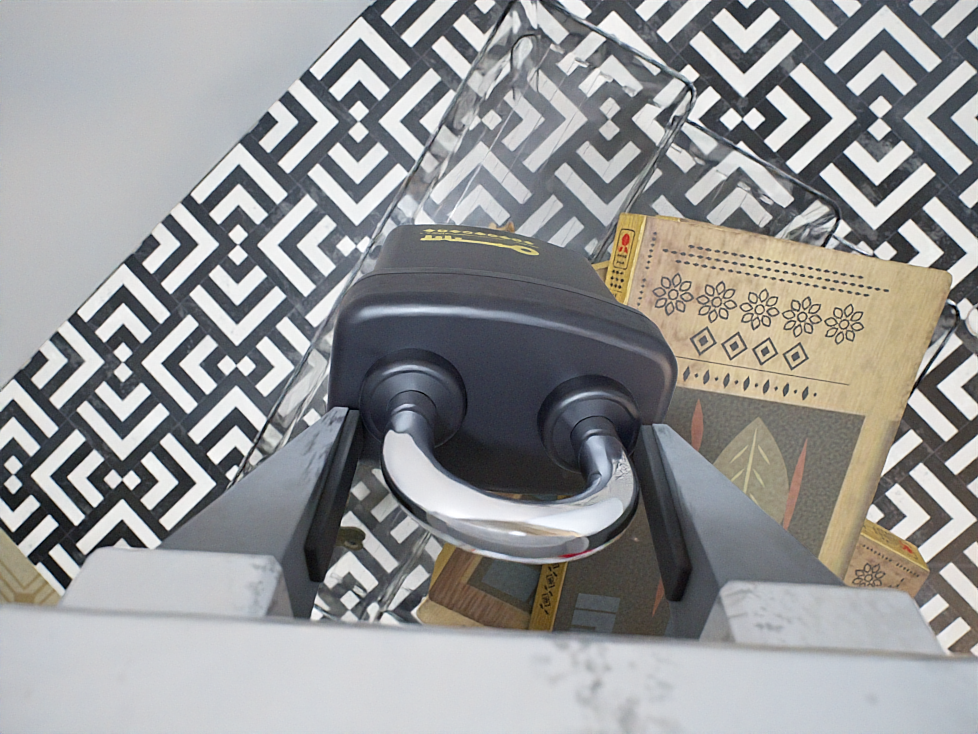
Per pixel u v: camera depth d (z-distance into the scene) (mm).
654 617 236
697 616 80
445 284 107
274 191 405
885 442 223
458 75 392
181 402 415
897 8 368
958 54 366
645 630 237
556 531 78
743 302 207
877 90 370
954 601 376
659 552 91
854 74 371
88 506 423
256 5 327
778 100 375
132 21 281
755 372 214
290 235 405
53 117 290
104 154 330
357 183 400
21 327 391
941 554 375
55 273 375
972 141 366
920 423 374
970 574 374
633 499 87
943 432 373
